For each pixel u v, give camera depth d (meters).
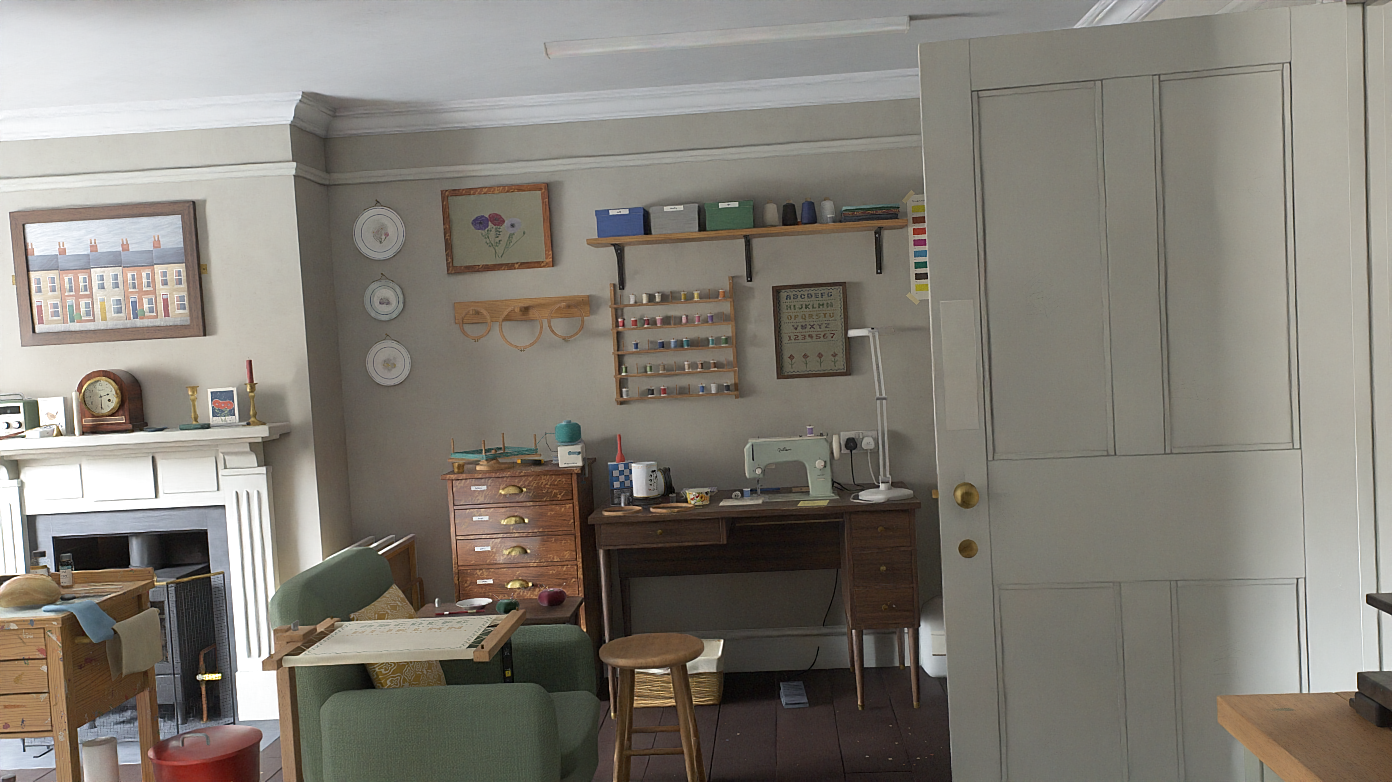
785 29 3.965
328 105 4.827
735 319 4.960
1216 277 2.548
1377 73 2.504
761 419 4.977
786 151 4.892
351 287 5.049
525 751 2.834
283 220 4.694
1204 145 2.536
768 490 4.851
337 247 5.043
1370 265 2.532
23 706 3.018
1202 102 2.531
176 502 4.748
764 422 4.977
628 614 4.971
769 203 4.773
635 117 4.937
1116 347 2.575
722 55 4.351
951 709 2.674
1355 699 1.520
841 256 4.919
